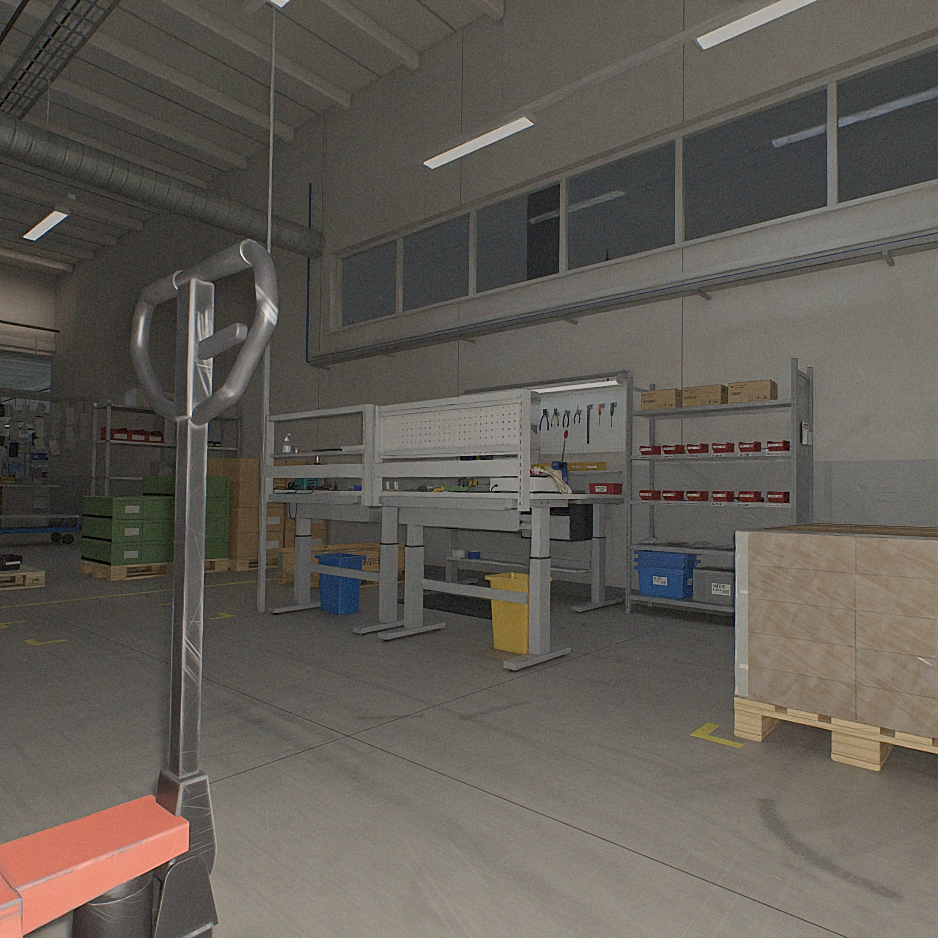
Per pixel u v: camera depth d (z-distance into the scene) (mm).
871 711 2179
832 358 4481
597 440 5573
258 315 807
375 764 2151
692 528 5088
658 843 1687
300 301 8659
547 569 3479
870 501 4308
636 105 5513
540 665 3415
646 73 5461
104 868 788
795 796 1962
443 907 1415
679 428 5182
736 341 4910
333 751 2253
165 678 3090
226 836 1693
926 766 2195
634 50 5541
